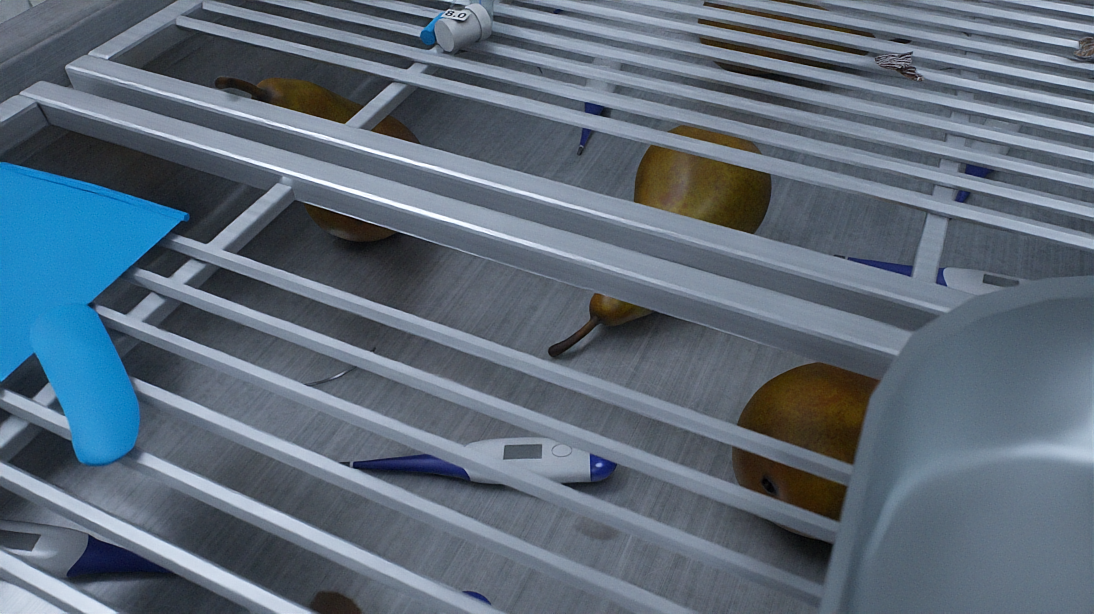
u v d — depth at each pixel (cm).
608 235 31.8
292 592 35.0
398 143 34.8
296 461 23.9
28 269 28.9
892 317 28.7
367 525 37.2
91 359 25.9
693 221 31.0
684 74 39.4
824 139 58.0
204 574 21.4
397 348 44.6
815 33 41.6
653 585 35.1
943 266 48.8
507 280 48.3
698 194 44.4
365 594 34.9
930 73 38.6
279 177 33.8
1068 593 20.6
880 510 21.9
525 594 34.9
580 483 38.6
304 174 33.3
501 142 58.1
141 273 29.4
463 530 22.3
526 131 59.0
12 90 38.7
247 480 38.9
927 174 33.3
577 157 56.8
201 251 30.3
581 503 22.8
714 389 42.5
